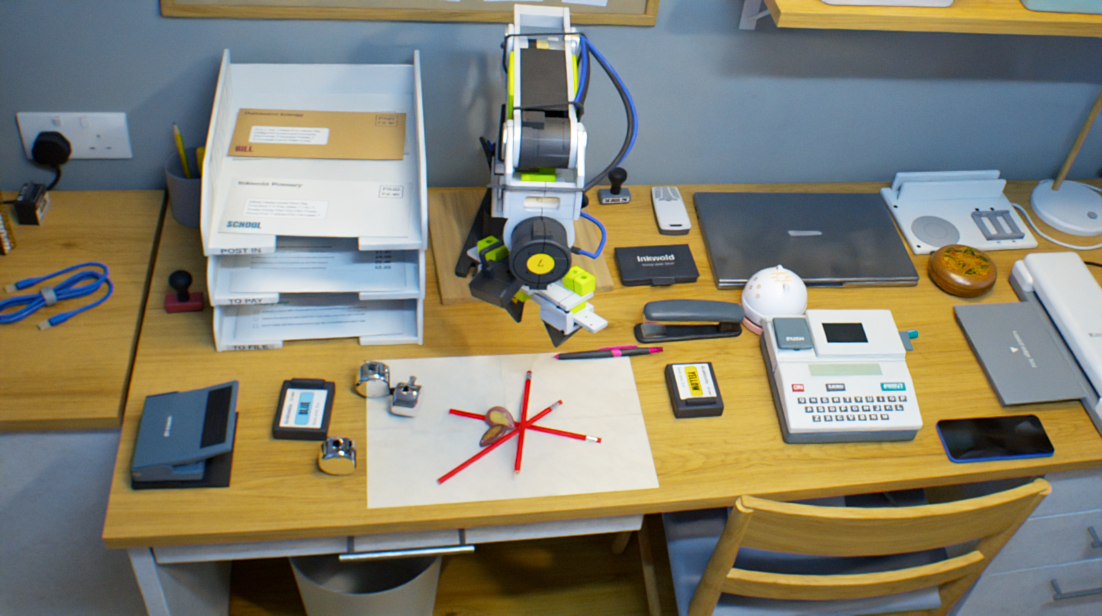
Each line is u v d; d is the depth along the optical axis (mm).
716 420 1499
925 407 1578
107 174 1663
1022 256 1888
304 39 1593
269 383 1423
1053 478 1616
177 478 1266
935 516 1356
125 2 1494
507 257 1253
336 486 1318
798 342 1544
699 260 1751
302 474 1323
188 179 1566
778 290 1608
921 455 1506
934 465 1495
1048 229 1961
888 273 1765
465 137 1767
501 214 1619
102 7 1491
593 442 1436
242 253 1352
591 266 1678
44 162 1588
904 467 1485
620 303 1648
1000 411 1594
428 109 1717
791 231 1810
